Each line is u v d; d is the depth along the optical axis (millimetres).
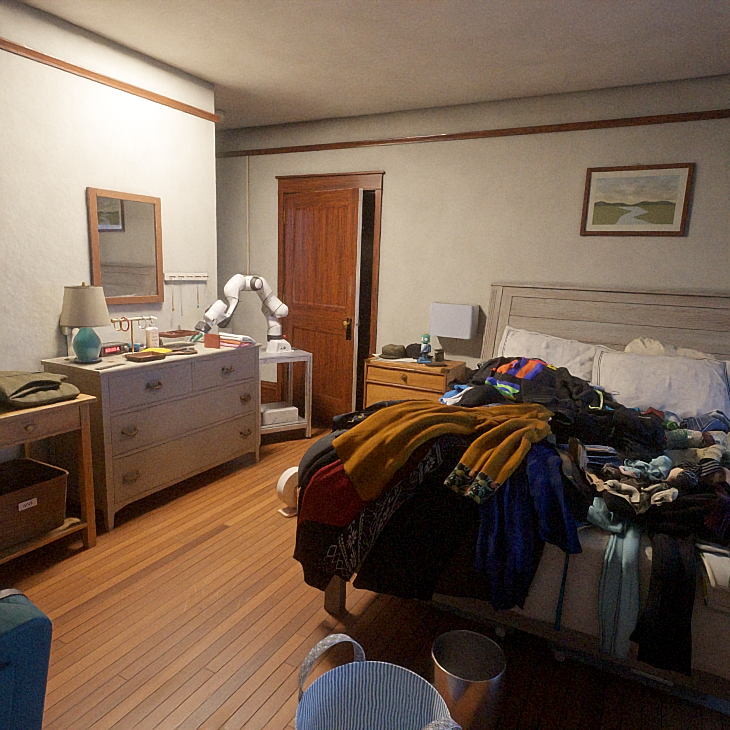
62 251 2966
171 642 2058
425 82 3570
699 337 3423
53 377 2553
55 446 2986
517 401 3009
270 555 2682
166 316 3643
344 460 1971
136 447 2947
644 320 3575
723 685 1612
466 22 2678
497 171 3973
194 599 2319
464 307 4076
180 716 1731
